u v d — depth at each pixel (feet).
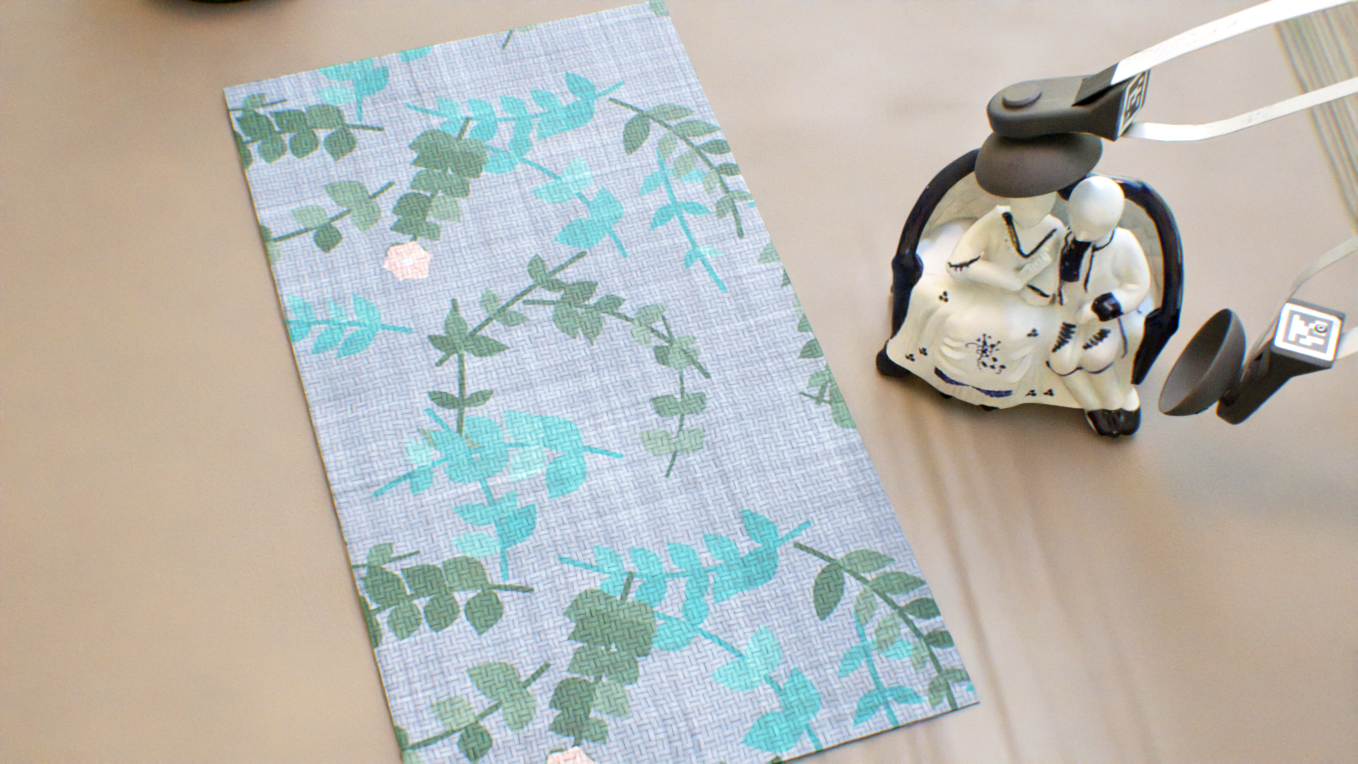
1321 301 2.299
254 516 2.056
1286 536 2.110
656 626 1.997
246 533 2.043
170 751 1.900
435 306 2.216
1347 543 2.109
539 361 2.180
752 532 2.067
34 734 1.903
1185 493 2.135
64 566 2.010
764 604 2.019
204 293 2.219
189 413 2.125
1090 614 2.042
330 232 2.269
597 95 2.415
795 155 2.387
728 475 2.107
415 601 1.999
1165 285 2.043
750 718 1.944
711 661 1.978
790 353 2.205
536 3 2.513
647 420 2.142
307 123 2.364
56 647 1.957
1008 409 2.186
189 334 2.185
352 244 2.261
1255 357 2.024
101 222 2.270
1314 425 2.196
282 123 2.361
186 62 2.421
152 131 2.354
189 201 2.295
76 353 2.163
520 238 2.279
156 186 2.305
